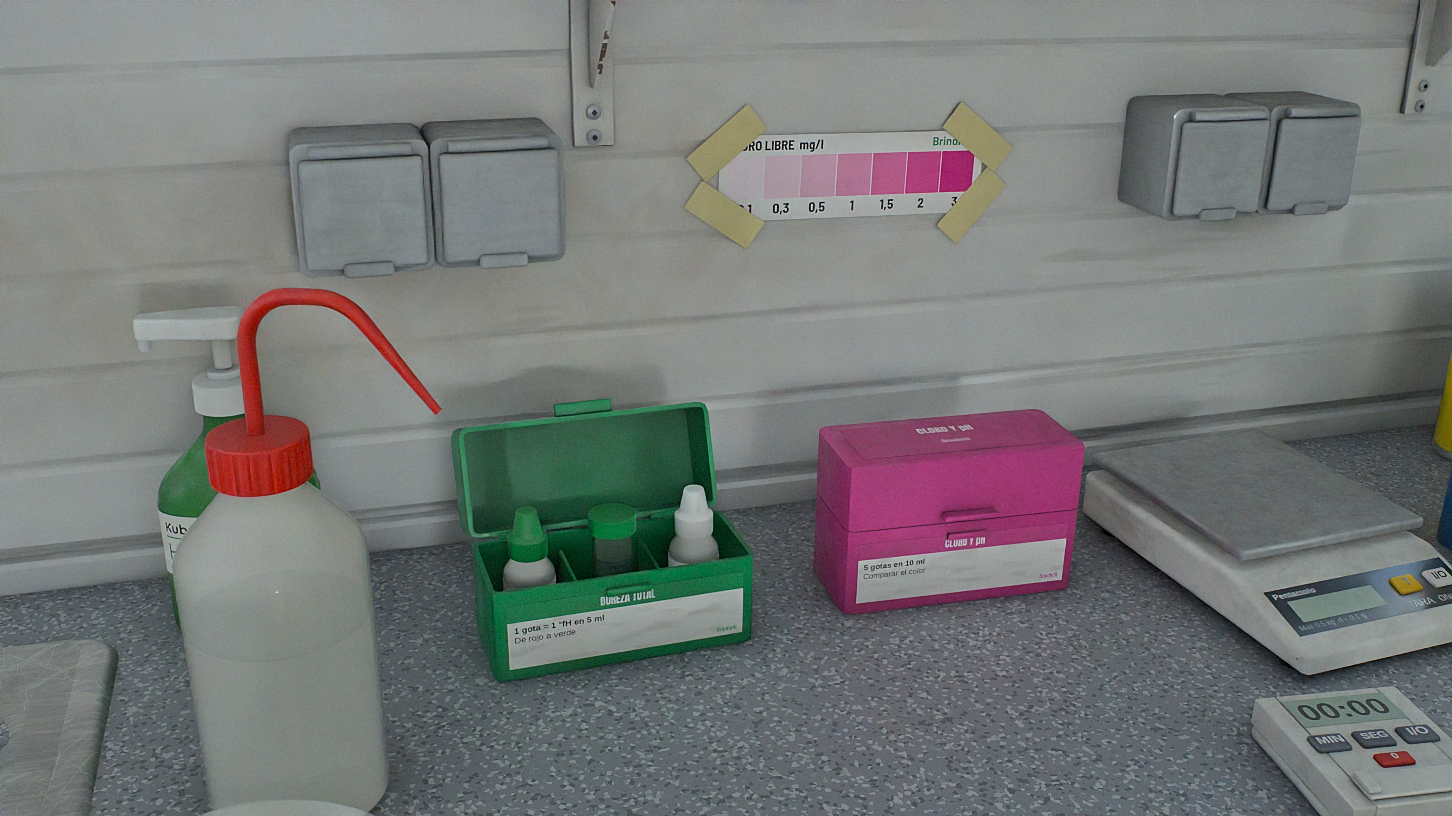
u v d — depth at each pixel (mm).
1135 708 636
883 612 717
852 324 812
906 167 785
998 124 793
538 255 686
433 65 692
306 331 720
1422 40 852
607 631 659
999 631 700
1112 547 789
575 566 702
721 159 751
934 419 744
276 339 717
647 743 607
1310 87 846
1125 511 772
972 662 673
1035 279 837
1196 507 735
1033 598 733
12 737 601
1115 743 610
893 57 760
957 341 837
